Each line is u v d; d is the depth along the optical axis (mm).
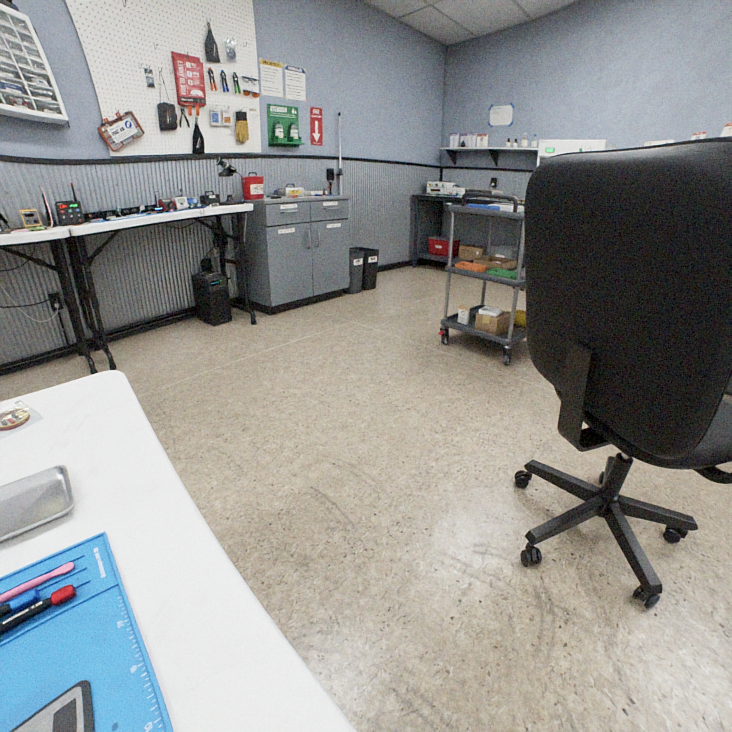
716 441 743
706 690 750
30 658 285
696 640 832
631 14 2930
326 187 3603
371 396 1965
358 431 1698
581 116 3384
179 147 2523
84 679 272
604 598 940
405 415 1811
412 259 4921
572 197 672
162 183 2546
